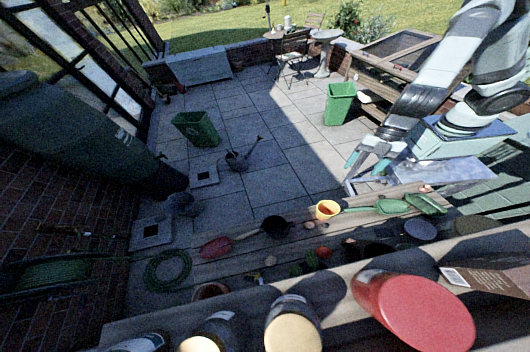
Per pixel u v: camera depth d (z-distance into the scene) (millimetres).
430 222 651
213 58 3138
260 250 664
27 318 847
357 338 267
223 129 2509
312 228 675
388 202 697
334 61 3119
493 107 551
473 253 315
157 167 1530
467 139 650
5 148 1022
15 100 789
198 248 697
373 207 677
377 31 2865
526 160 924
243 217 1610
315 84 2992
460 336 178
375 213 697
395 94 1557
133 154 1273
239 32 6156
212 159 2146
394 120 372
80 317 1035
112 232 1443
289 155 2027
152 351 255
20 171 1044
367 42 2982
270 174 1887
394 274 226
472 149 720
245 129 2443
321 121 2344
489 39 394
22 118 810
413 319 190
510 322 219
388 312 196
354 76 1932
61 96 902
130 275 1415
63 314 971
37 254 969
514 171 985
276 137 2255
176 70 3182
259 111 2684
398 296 203
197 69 3245
